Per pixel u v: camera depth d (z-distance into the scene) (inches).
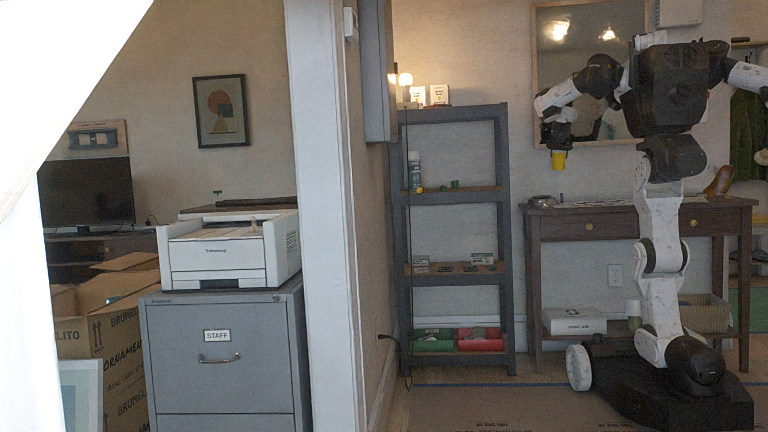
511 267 106.43
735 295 155.53
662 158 83.15
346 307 64.45
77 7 7.59
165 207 198.54
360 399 67.41
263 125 191.50
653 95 82.21
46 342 15.78
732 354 113.78
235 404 66.40
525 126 116.68
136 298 77.43
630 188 115.71
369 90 83.64
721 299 108.47
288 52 62.25
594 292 118.76
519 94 116.13
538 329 108.08
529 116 116.38
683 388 80.61
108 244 181.65
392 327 112.54
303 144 62.97
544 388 102.25
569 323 108.70
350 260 65.07
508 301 107.19
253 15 187.87
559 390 101.09
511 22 114.79
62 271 196.64
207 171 195.43
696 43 81.70
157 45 192.58
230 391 66.29
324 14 61.18
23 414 14.77
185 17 190.47
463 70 116.85
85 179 186.84
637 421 84.54
